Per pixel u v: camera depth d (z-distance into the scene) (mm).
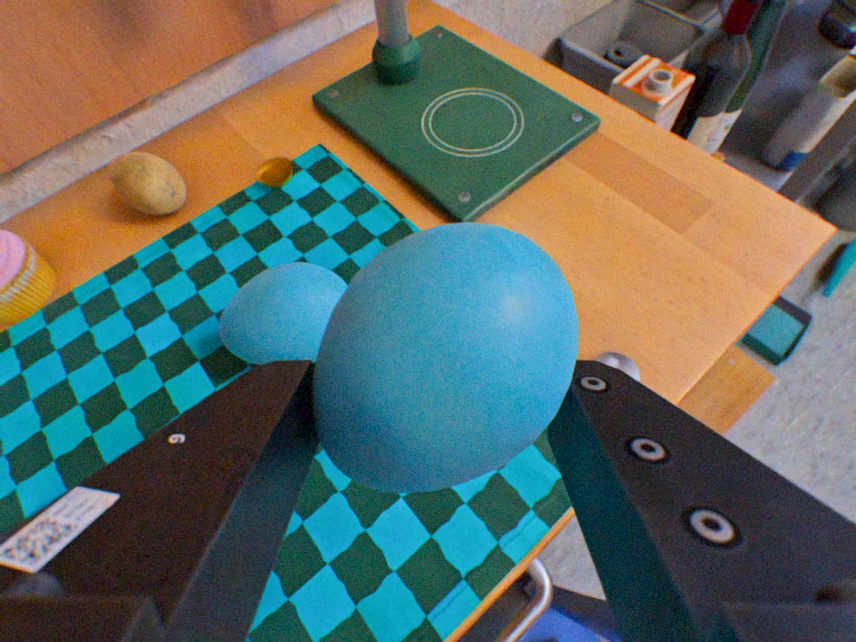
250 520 79
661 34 699
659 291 286
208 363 283
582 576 994
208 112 404
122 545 65
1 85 297
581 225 315
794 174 769
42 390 281
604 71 629
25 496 250
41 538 66
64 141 344
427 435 88
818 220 304
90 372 285
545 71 400
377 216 331
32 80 306
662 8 679
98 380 282
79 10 299
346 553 226
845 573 59
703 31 648
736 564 61
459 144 345
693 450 83
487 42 426
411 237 102
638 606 69
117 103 351
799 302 1274
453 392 84
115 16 314
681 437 87
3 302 290
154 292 312
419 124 359
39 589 53
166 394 274
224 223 338
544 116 354
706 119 588
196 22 350
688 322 275
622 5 707
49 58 305
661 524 67
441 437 88
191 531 67
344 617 213
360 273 103
